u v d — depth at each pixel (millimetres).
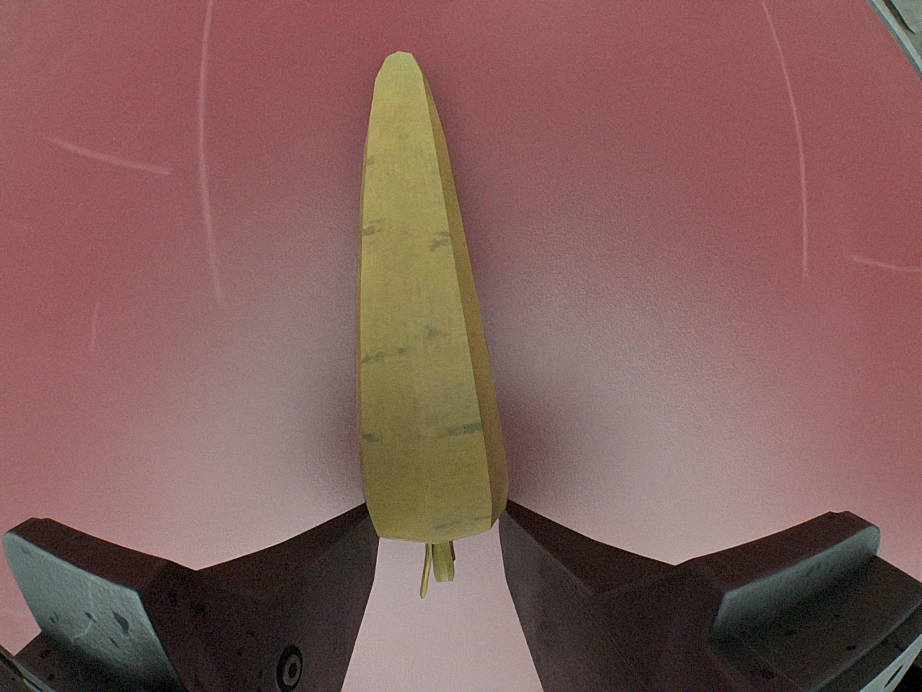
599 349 105
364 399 78
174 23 101
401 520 74
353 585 74
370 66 103
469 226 104
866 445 108
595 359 105
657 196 105
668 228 105
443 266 80
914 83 109
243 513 103
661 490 106
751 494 106
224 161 102
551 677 57
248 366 103
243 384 103
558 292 105
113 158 101
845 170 107
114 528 102
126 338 102
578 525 105
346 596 69
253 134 103
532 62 104
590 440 105
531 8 104
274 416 103
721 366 106
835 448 107
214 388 103
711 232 105
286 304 103
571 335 105
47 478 102
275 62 102
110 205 102
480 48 104
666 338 105
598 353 105
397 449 75
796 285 106
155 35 101
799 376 106
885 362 108
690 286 105
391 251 79
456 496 74
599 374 105
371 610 104
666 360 105
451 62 104
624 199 105
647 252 105
